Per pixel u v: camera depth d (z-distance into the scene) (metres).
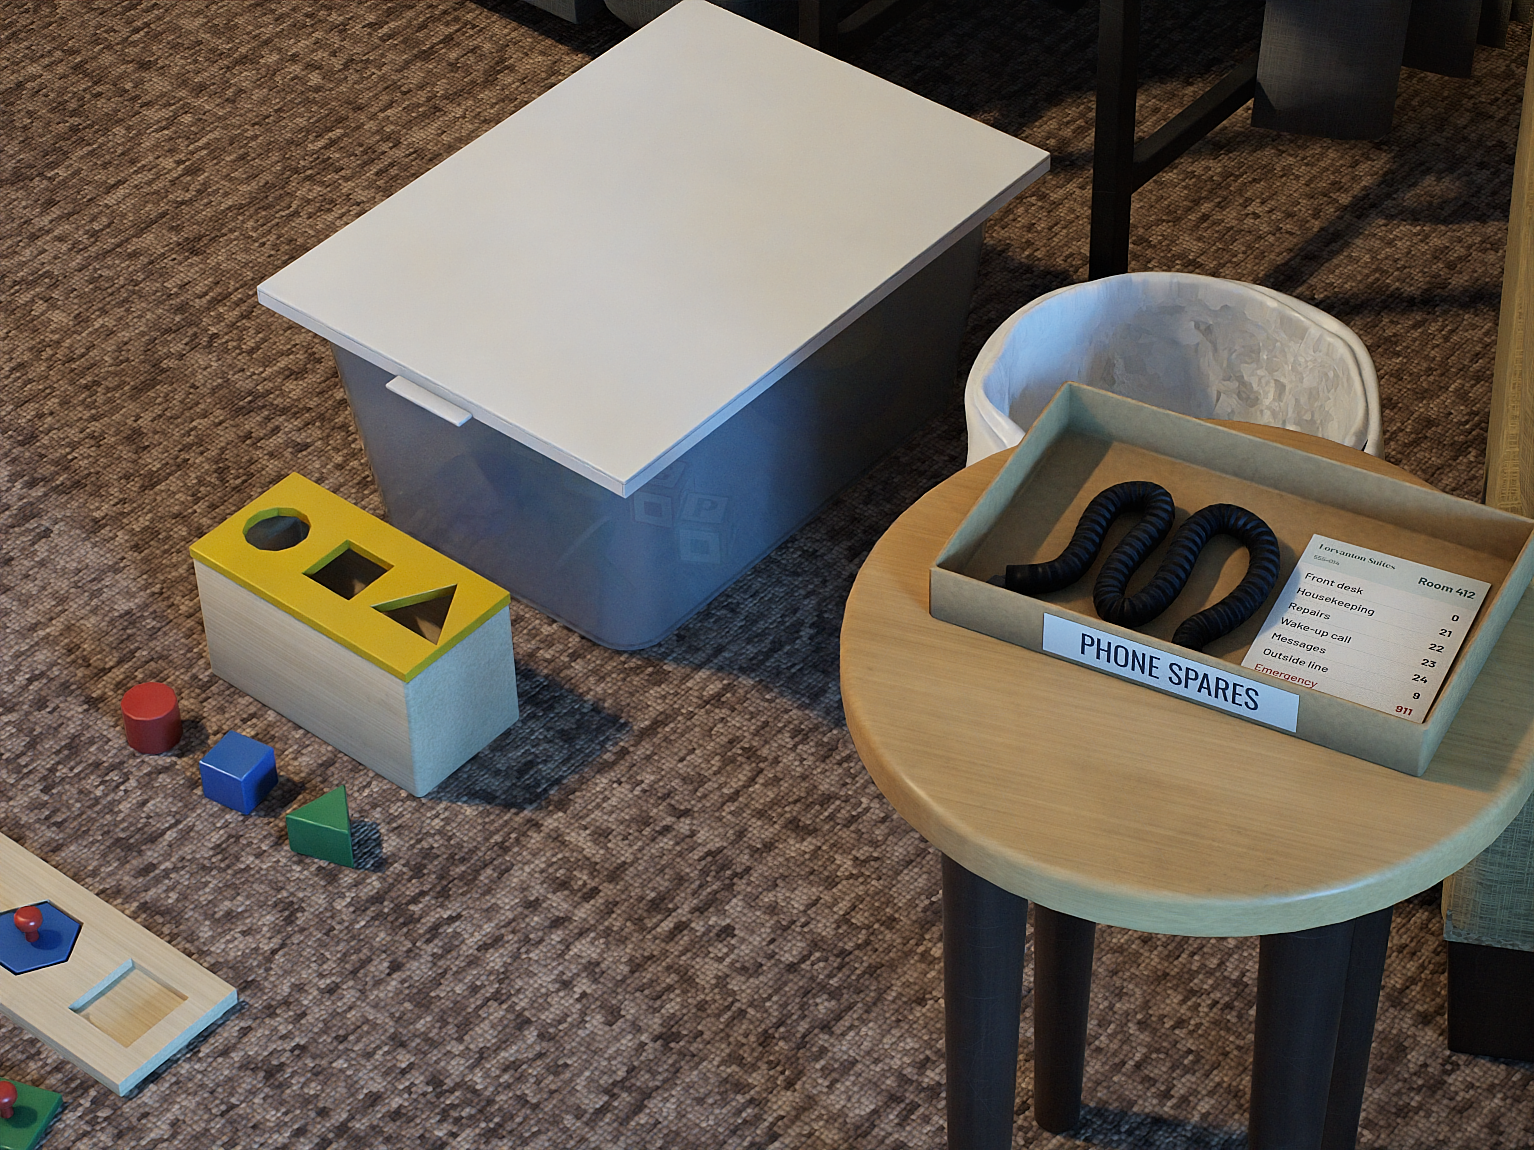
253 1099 2.066
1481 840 1.601
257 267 2.635
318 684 2.242
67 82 2.813
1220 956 2.127
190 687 2.315
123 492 2.456
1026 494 1.752
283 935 2.157
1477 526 1.704
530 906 2.170
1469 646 1.628
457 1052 2.088
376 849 2.207
